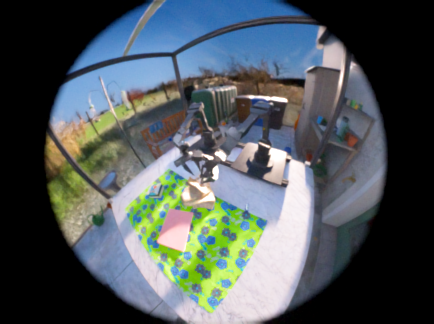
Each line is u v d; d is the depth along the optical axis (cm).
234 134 41.6
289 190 56.9
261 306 14.1
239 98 262.5
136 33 23.0
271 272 25.7
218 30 40.2
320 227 73.4
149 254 35.4
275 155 78.1
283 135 241.2
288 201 51.5
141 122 353.5
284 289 17.5
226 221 49.7
